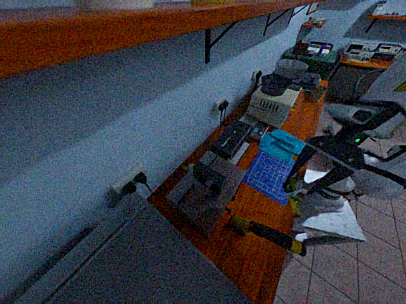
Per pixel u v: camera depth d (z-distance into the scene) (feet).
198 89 1.899
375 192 1.591
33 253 1.085
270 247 1.643
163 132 1.706
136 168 1.524
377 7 5.832
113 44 0.349
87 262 0.959
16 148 0.757
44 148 0.853
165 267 0.940
